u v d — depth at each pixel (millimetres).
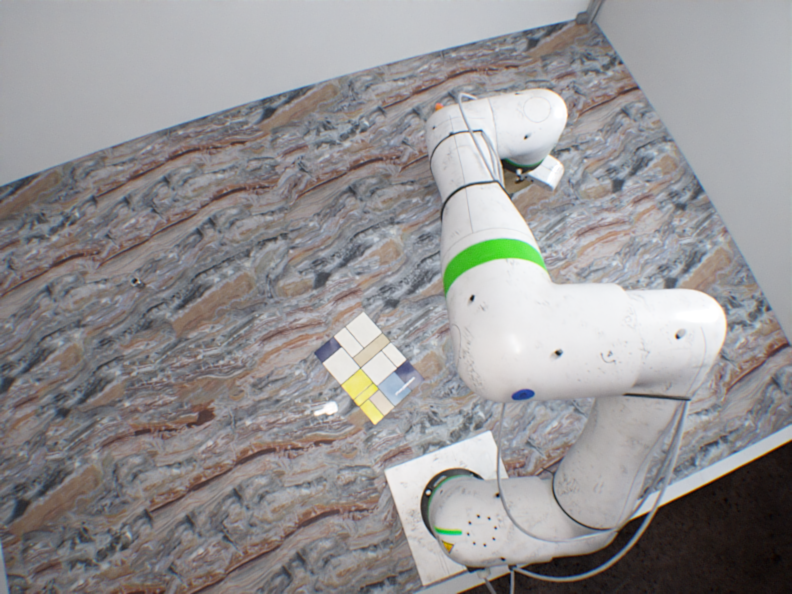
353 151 1184
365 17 1098
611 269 1088
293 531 917
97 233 1115
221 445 967
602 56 1288
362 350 1029
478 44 1296
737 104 972
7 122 992
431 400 997
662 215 1132
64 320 1048
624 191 1152
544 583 1669
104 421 979
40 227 1121
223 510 927
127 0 850
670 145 1197
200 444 967
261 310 1056
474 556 675
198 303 1061
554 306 444
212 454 961
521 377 434
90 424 977
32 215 1132
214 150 1186
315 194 1146
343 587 885
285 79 1200
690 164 1172
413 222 1123
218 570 892
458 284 503
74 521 915
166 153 1184
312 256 1096
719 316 449
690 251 1103
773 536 1702
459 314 483
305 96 1237
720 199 1112
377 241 1108
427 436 974
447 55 1282
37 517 915
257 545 908
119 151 1188
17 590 868
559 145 1192
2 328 1041
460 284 500
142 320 1049
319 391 1002
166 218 1127
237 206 1136
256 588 883
